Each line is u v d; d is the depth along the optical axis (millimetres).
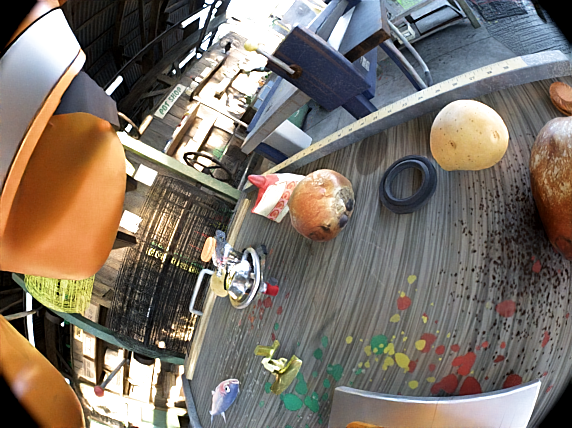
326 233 249
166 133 2454
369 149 277
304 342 223
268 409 201
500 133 83
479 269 106
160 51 3135
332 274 241
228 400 238
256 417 207
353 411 114
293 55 389
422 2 774
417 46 1359
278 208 394
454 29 918
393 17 1095
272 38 3559
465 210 133
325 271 254
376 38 301
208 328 526
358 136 296
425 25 1144
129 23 1622
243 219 639
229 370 331
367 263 205
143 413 1445
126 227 2111
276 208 393
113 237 59
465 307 103
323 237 253
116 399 1415
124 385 1476
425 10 1343
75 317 419
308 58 388
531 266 66
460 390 68
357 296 197
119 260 2020
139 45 2436
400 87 1428
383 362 136
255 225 532
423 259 153
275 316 296
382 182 222
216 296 572
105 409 1190
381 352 142
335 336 193
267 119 696
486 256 104
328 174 256
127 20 1494
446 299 120
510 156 100
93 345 1295
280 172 503
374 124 259
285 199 386
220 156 2651
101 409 1138
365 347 157
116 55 1920
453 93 153
